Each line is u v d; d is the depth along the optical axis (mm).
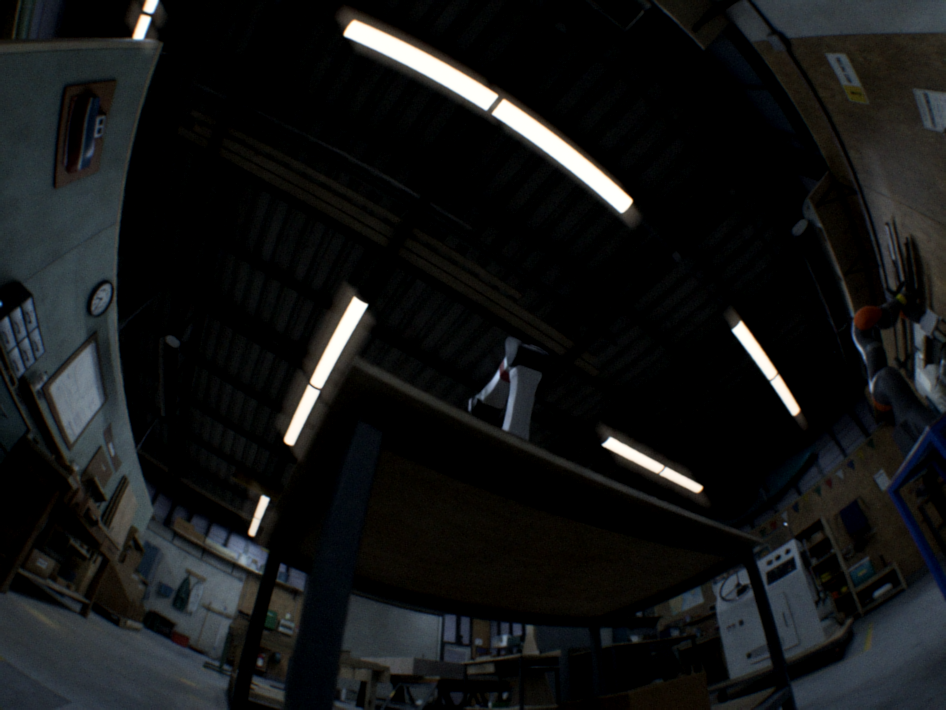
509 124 2318
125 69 906
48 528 1345
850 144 1115
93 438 2154
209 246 3896
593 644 1234
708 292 3130
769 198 2821
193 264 4099
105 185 1305
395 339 4549
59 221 1036
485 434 550
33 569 700
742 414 5004
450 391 5165
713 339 4086
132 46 838
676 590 1103
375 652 6416
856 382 2461
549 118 2662
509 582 946
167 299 4325
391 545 802
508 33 2253
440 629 7764
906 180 837
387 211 2895
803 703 576
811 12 625
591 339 3489
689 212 2936
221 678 2083
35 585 933
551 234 3495
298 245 3846
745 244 3249
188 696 878
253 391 5187
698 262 3519
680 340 4244
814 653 1031
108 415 2394
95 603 1836
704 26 1194
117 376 2414
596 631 1279
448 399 5221
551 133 2342
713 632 3743
